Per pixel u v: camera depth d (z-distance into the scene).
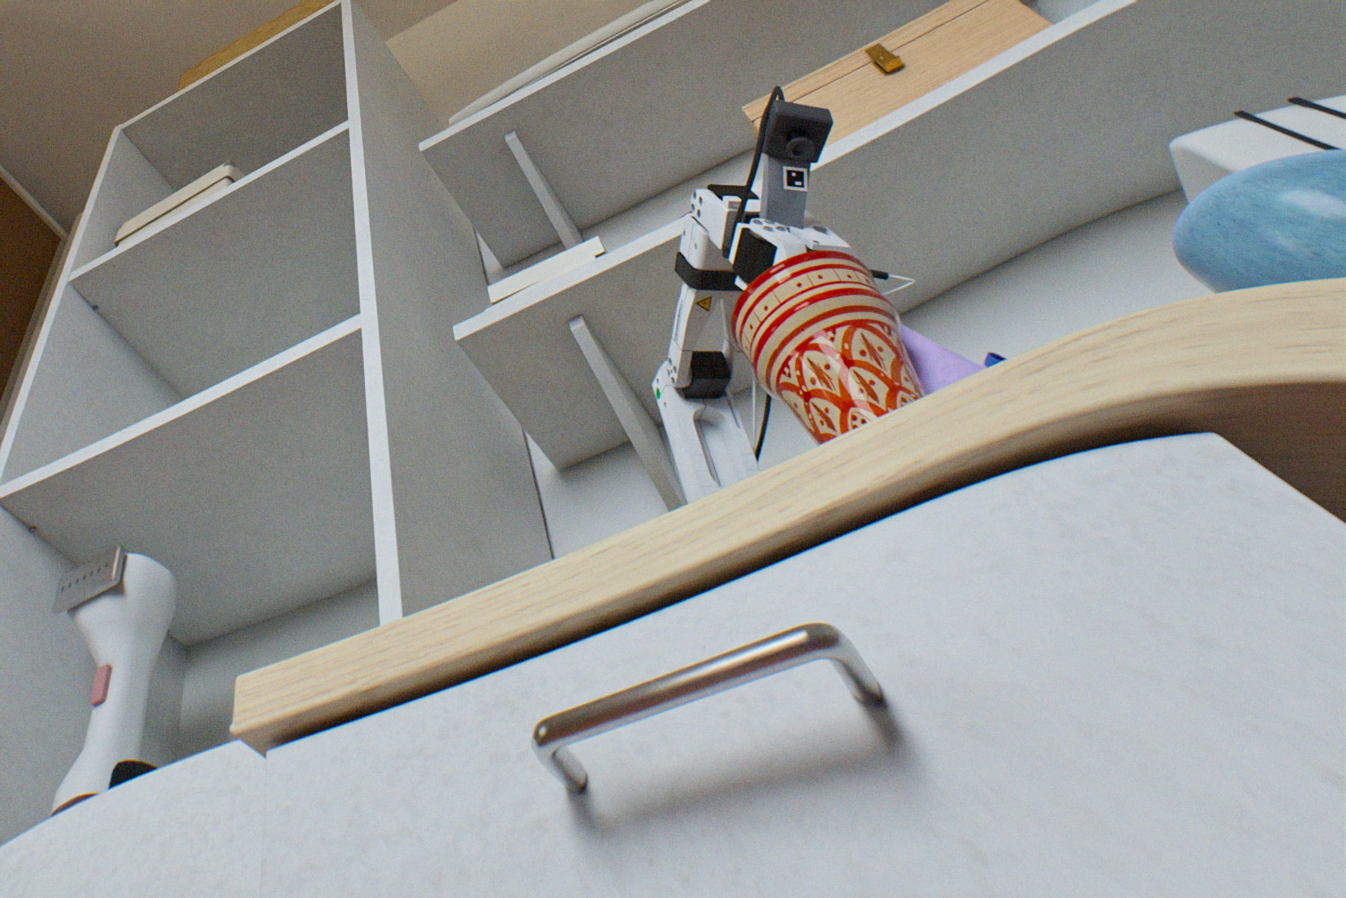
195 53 2.158
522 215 1.311
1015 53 0.834
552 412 1.002
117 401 1.229
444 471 0.810
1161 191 0.897
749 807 0.297
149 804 0.572
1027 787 0.279
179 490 0.956
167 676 1.032
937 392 0.350
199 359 1.336
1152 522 0.303
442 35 2.024
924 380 0.436
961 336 0.900
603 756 0.325
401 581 0.632
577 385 0.985
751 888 0.288
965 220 0.905
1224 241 0.389
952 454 0.329
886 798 0.286
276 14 2.119
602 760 0.324
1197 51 0.826
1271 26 0.816
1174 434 0.321
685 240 0.673
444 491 0.786
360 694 0.384
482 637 0.374
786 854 0.288
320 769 0.376
